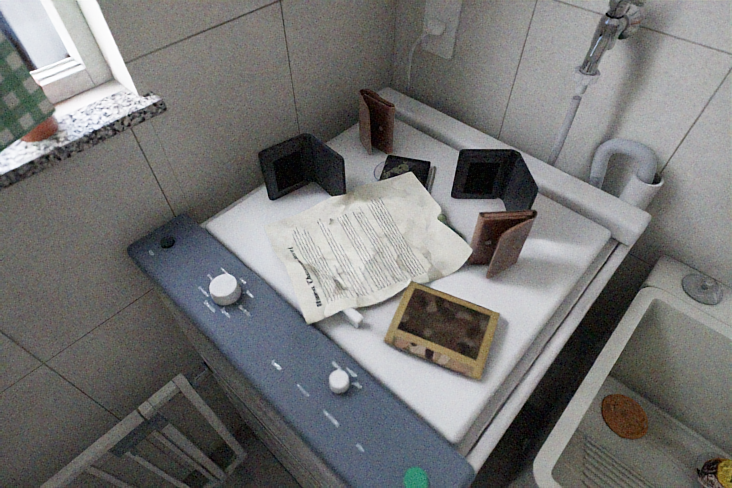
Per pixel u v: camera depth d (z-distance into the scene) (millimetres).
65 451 892
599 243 698
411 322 583
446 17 850
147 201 724
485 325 581
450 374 561
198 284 631
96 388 863
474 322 584
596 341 1097
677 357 804
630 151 721
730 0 566
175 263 655
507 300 630
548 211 741
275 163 708
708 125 663
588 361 808
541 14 735
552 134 850
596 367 682
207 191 809
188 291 623
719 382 773
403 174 779
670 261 811
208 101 710
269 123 834
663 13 622
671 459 848
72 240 662
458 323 582
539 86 811
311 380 541
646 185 724
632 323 730
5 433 757
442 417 527
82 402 855
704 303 751
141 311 844
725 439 835
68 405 832
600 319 1045
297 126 896
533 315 615
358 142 860
